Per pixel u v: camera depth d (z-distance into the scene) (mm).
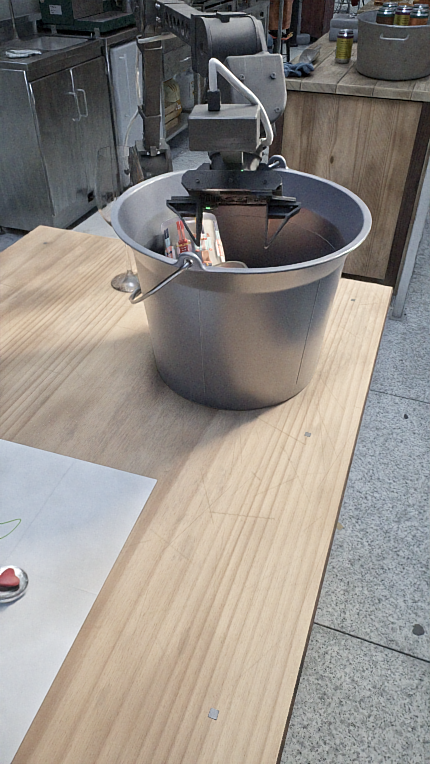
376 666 1309
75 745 440
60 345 849
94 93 2940
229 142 539
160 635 508
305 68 2102
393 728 1209
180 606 529
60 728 449
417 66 2063
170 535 590
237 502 623
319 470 659
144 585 546
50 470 657
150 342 856
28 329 882
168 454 678
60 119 2721
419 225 2166
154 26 935
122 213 690
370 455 1821
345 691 1266
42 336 867
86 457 674
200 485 641
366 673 1296
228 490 636
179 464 666
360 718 1224
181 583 547
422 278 2712
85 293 966
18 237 3044
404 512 1647
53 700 465
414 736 1197
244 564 564
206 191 670
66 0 2913
